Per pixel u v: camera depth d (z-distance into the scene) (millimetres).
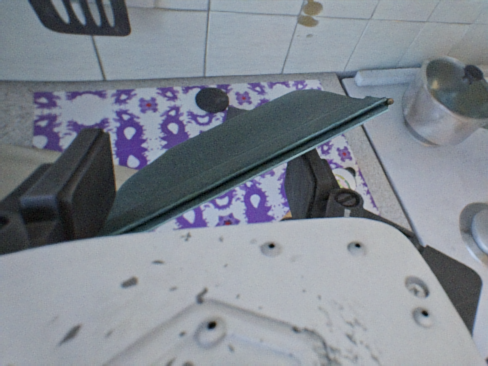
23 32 464
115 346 51
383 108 135
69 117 508
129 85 573
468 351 62
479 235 641
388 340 59
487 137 852
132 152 509
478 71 658
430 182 698
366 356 56
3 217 87
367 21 678
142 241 67
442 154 759
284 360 53
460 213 679
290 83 706
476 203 706
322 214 114
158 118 556
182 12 509
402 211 624
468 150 798
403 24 728
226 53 608
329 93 187
